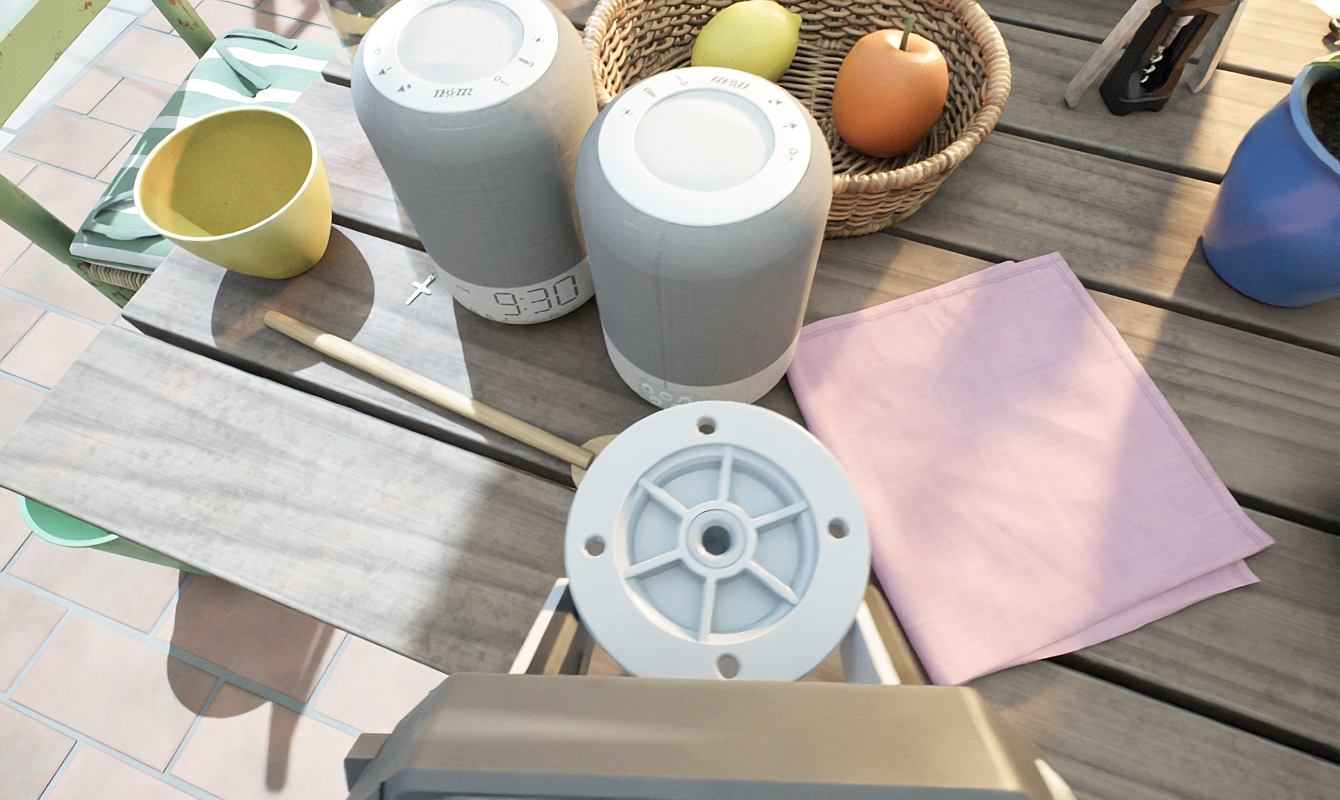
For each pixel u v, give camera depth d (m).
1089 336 0.432
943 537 0.378
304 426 0.418
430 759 0.109
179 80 1.623
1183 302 0.447
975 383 0.418
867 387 0.419
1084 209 0.480
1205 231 0.455
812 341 0.432
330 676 1.057
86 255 0.794
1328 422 0.409
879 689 0.123
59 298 1.364
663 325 0.317
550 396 0.425
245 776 0.998
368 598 0.374
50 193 1.479
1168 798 0.328
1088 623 0.357
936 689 0.123
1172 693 0.353
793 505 0.184
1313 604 0.365
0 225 1.443
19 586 1.124
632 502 0.186
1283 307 0.443
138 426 0.420
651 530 0.189
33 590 1.121
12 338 1.324
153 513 0.396
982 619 0.359
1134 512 0.382
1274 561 0.375
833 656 0.357
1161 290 0.450
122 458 0.411
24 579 1.127
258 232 0.398
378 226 0.485
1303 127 0.365
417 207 0.347
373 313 0.453
